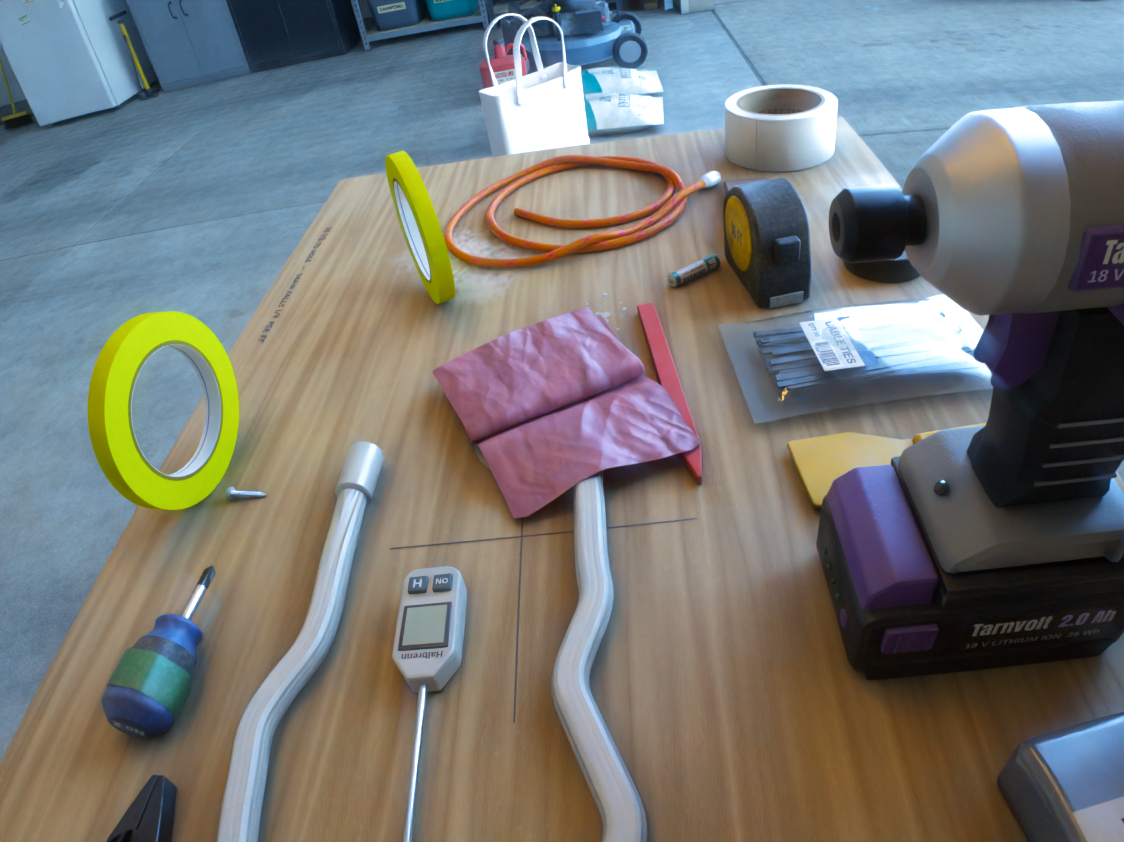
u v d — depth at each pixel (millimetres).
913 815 247
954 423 392
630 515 378
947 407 402
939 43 3417
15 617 1413
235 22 4895
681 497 382
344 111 3864
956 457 272
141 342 380
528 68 3673
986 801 245
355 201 761
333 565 360
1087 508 244
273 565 386
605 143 780
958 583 252
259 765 286
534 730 296
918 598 262
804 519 359
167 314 400
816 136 646
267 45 5003
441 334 536
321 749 301
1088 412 218
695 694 298
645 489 390
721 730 284
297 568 382
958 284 191
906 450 292
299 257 676
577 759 276
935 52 3310
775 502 370
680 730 287
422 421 462
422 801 279
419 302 576
